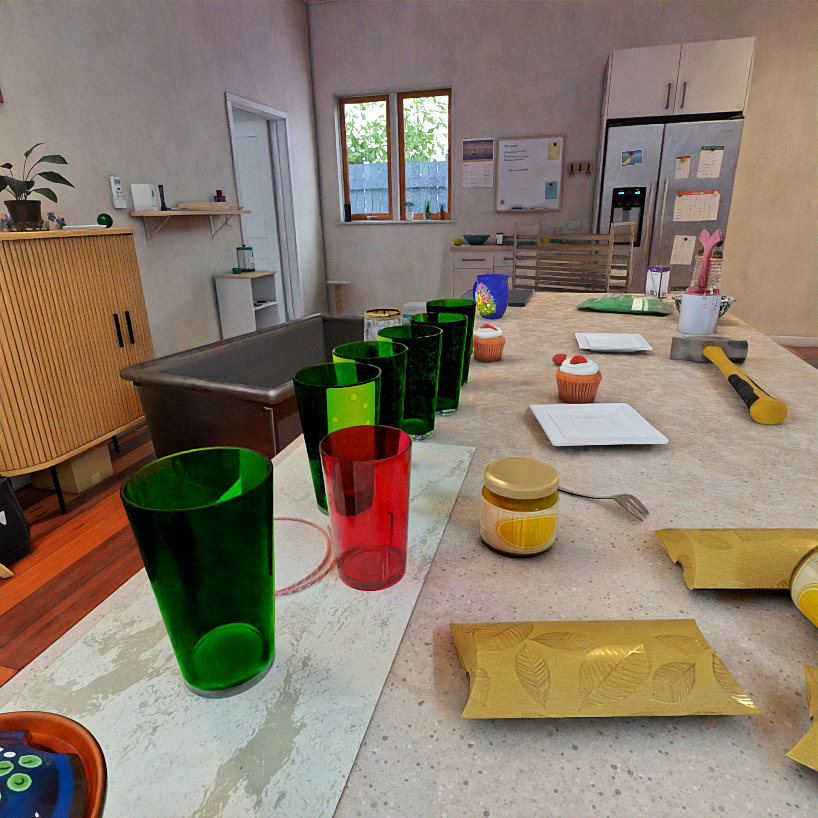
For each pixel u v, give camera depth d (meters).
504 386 0.994
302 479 0.659
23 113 2.524
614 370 1.076
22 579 1.953
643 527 0.547
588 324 1.508
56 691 0.370
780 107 4.374
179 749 0.328
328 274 5.839
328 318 3.177
